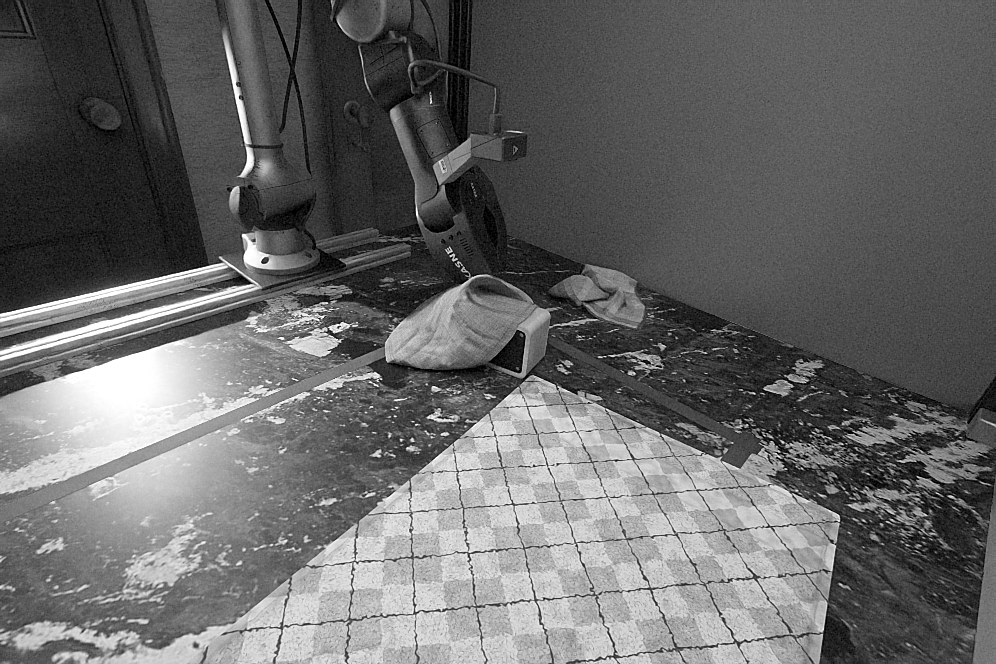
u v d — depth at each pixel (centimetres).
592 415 56.8
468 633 35.9
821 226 66.7
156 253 128.2
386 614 36.6
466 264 62.6
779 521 46.2
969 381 62.0
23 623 35.2
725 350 71.5
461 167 55.7
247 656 33.8
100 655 33.8
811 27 60.9
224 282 78.0
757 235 72.2
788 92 64.4
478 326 59.3
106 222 118.4
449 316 61.0
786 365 69.3
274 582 38.5
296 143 142.7
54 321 65.2
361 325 70.3
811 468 52.9
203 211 132.2
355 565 39.6
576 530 43.8
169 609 36.4
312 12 132.7
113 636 34.8
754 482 50.0
